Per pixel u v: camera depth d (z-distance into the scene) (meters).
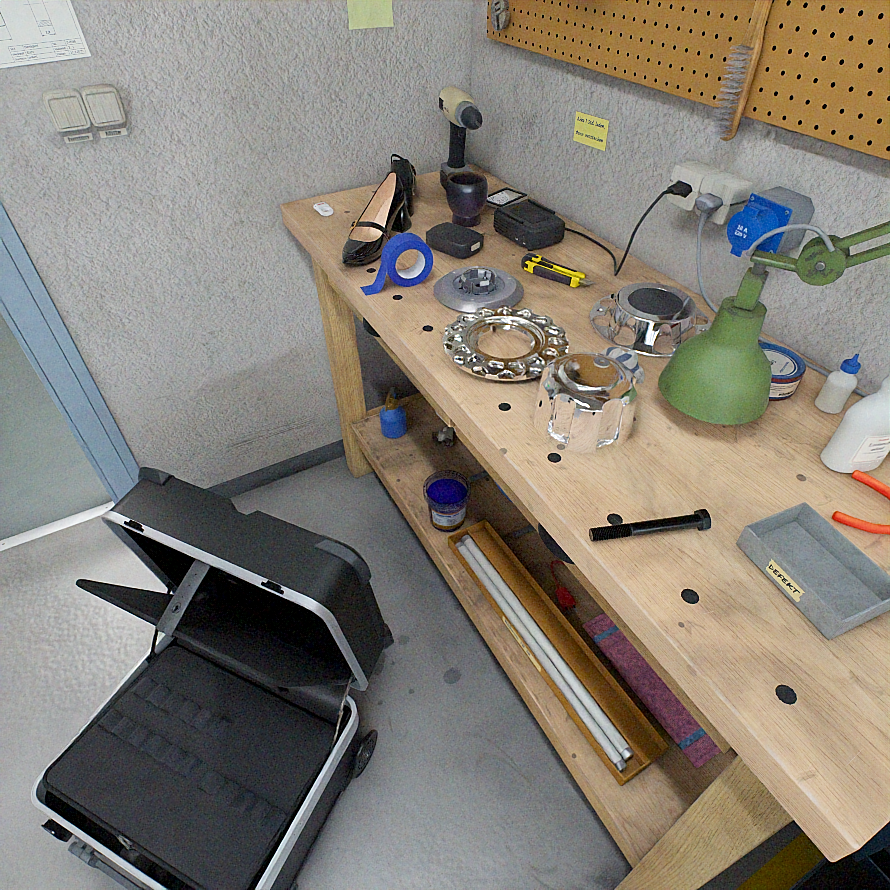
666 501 0.730
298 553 1.000
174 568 1.313
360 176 1.506
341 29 1.289
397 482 1.641
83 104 1.124
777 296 0.961
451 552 1.468
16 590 1.685
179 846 1.029
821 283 0.652
